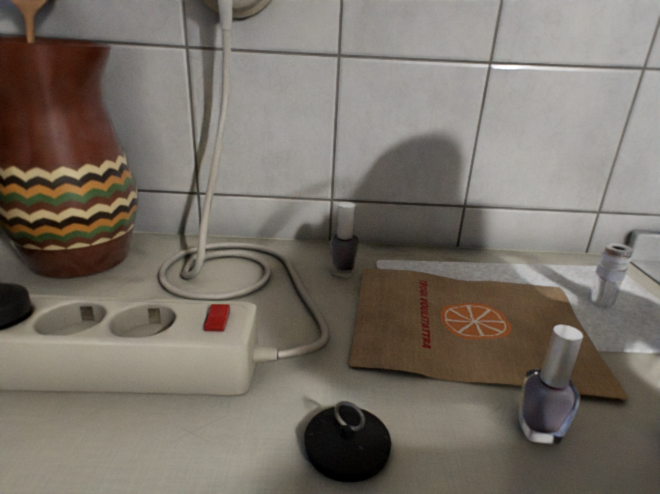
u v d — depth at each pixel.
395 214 0.534
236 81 0.476
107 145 0.417
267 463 0.262
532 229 0.539
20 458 0.259
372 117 0.489
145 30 0.458
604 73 0.470
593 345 0.373
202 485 0.248
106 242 0.434
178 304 0.333
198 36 0.460
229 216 0.537
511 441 0.285
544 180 0.515
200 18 0.453
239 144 0.502
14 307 0.302
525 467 0.269
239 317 0.322
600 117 0.487
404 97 0.481
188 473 0.254
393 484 0.254
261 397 0.309
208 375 0.300
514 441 0.285
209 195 0.433
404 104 0.484
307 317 0.398
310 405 0.304
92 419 0.286
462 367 0.342
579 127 0.492
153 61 0.469
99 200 0.411
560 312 0.413
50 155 0.384
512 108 0.484
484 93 0.479
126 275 0.450
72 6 0.451
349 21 0.453
